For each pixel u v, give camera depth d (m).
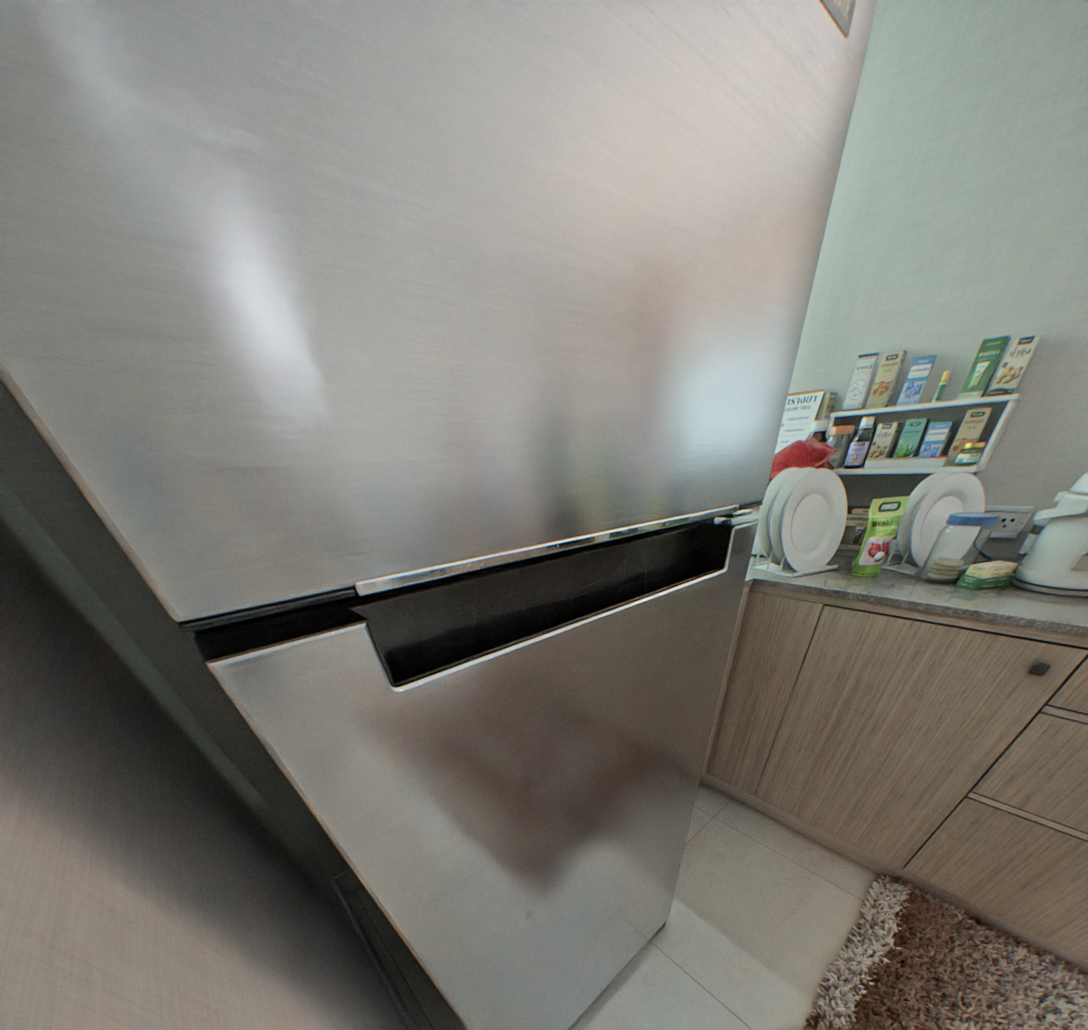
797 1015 0.990
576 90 0.190
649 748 0.564
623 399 0.283
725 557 0.481
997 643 0.815
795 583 1.033
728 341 0.326
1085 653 0.737
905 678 0.958
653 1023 0.991
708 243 0.274
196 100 0.127
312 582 0.206
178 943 0.272
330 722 0.244
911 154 0.954
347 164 0.154
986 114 0.867
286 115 0.140
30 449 0.583
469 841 0.384
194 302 0.144
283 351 0.164
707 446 0.366
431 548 0.239
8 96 0.109
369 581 0.224
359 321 0.175
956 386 1.067
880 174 0.998
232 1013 0.281
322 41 0.138
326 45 0.139
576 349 0.245
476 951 0.486
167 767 0.474
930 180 0.952
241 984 0.319
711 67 0.226
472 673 0.299
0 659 0.281
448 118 0.166
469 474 0.235
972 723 0.906
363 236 0.165
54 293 0.126
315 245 0.157
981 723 0.894
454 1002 0.506
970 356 1.029
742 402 0.372
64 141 0.117
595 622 0.368
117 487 0.150
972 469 1.008
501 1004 0.609
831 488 1.039
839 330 1.172
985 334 0.997
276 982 0.386
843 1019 0.954
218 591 0.183
